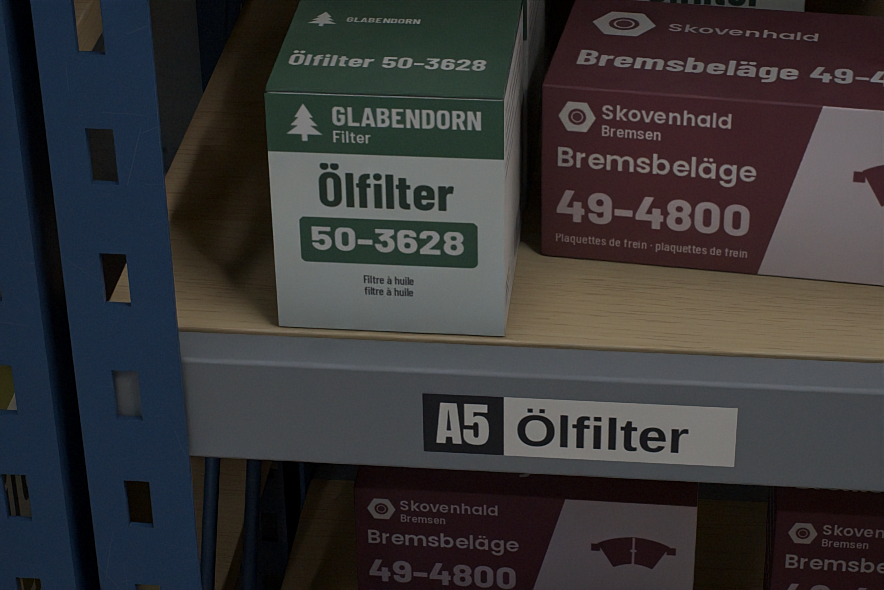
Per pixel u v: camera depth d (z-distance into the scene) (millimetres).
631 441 824
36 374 833
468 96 785
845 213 848
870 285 863
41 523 870
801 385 806
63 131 779
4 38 762
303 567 1299
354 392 827
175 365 824
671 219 865
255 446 844
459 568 1130
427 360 824
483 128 790
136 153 780
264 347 833
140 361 825
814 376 811
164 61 1279
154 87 766
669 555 1110
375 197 809
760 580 1282
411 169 802
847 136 832
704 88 841
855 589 1108
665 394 812
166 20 1266
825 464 821
